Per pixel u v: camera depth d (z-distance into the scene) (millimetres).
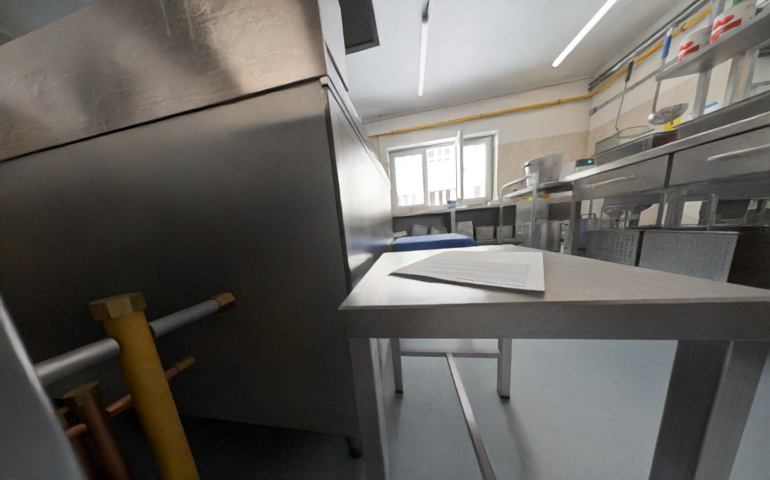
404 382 676
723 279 725
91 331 481
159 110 323
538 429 490
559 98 3367
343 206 310
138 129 343
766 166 582
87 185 390
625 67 2774
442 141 3913
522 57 2766
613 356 709
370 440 228
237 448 509
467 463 434
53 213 423
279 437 528
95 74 331
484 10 2098
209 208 349
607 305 157
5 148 404
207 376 437
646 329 156
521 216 3185
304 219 320
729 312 145
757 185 1229
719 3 1004
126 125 340
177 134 331
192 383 451
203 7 278
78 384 538
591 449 440
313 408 398
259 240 343
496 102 3538
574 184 1282
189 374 446
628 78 1366
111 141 359
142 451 523
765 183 1210
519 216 3011
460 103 3641
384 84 3047
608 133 3057
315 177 303
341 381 372
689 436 180
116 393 514
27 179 417
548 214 3733
